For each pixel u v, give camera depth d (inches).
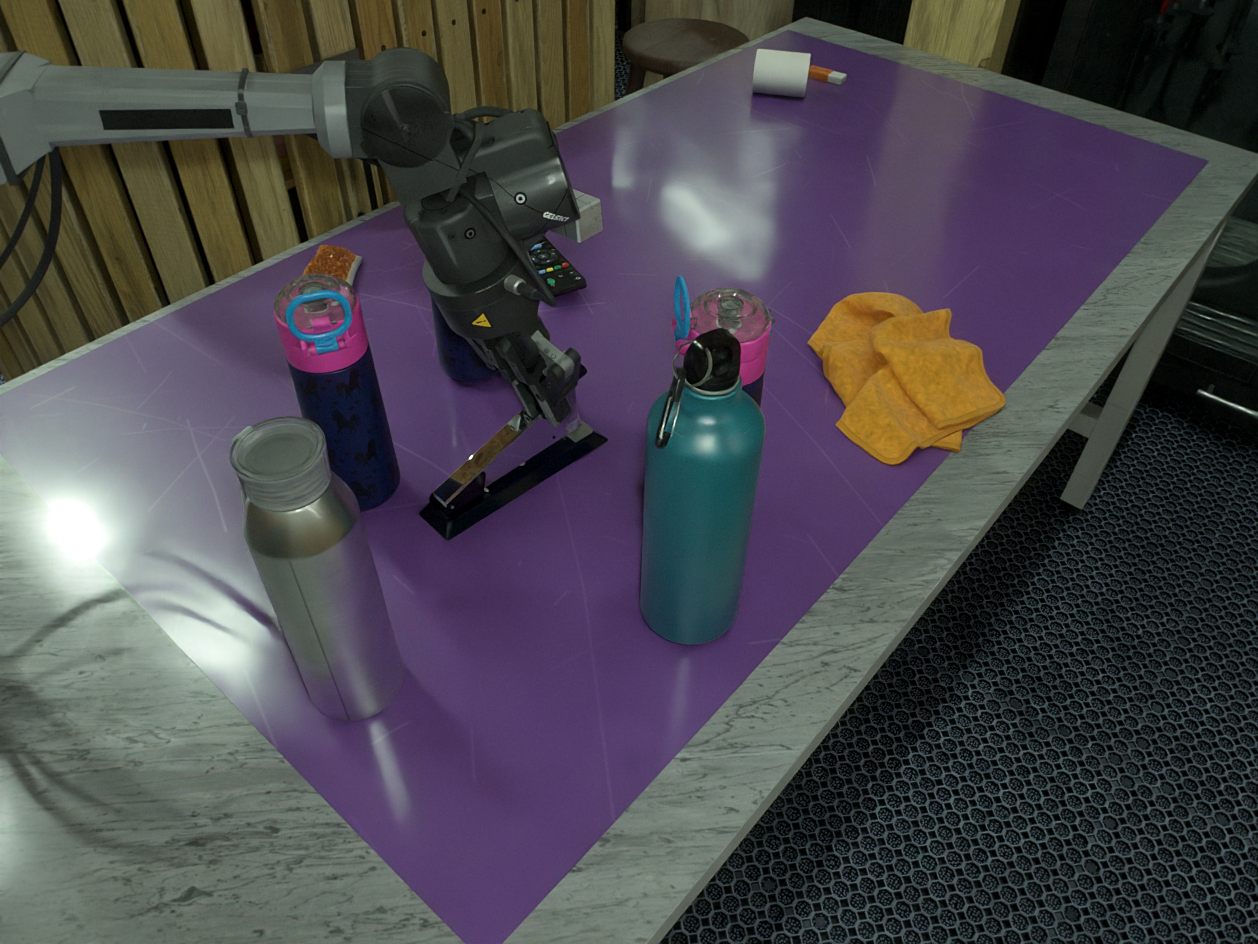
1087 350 37.50
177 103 20.37
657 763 24.10
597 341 37.11
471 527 29.86
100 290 51.04
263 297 38.91
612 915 21.36
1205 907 49.56
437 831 22.66
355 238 42.42
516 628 27.07
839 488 31.46
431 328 37.53
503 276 24.73
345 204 51.48
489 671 26.00
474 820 22.88
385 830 22.64
